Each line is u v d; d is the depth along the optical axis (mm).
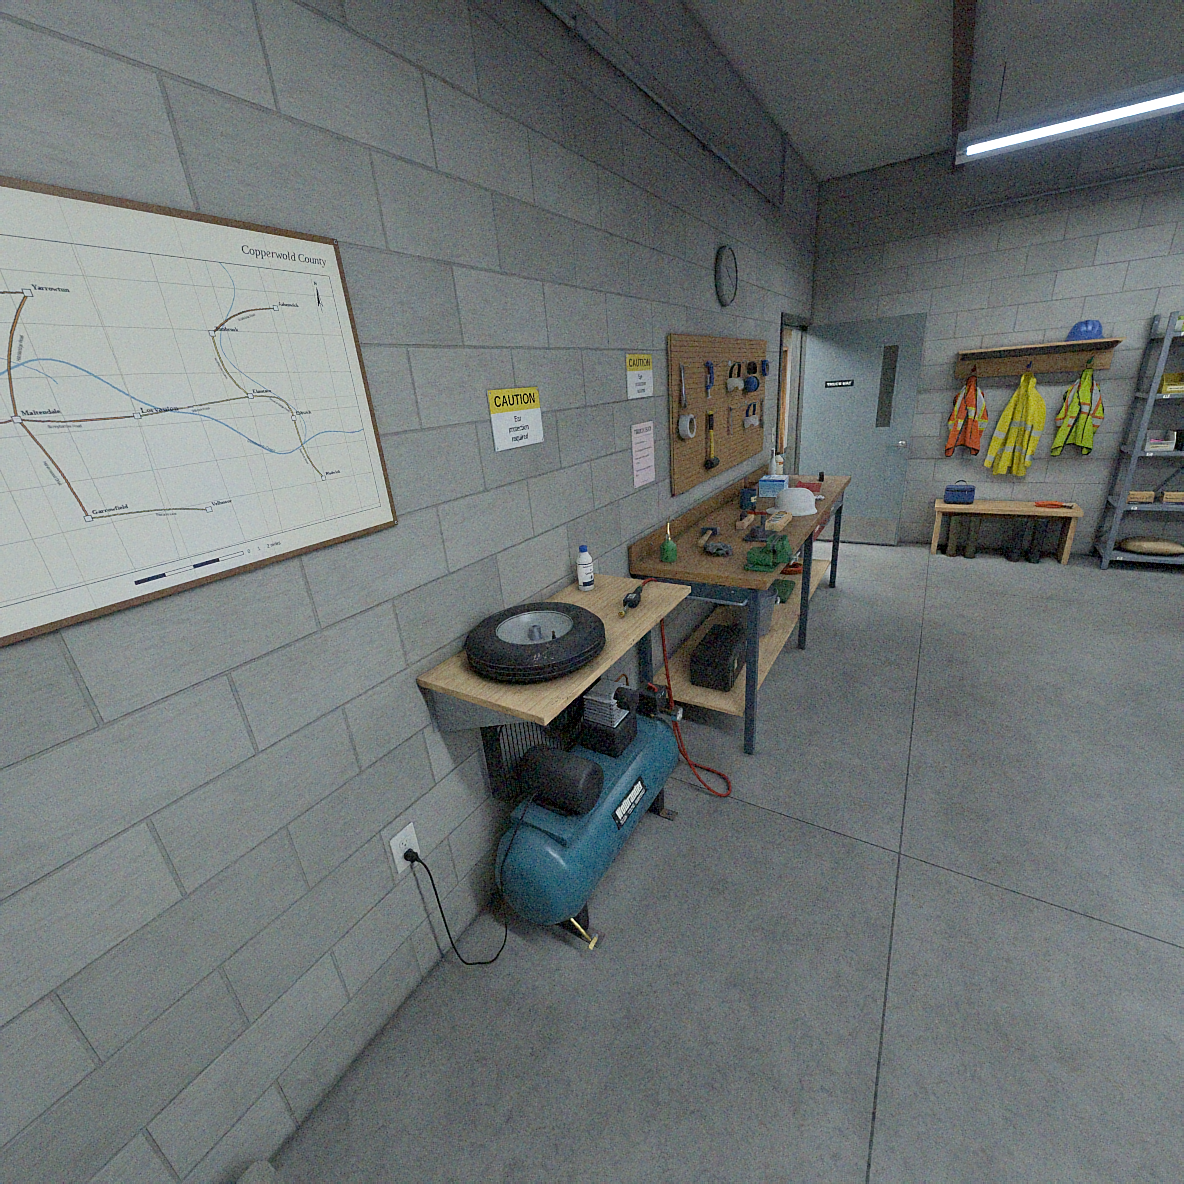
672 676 2824
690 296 2706
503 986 1630
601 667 1463
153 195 883
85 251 813
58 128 782
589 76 1805
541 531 1894
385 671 1398
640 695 2095
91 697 895
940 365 4648
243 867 1147
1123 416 4163
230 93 955
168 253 898
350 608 1288
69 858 897
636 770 1928
